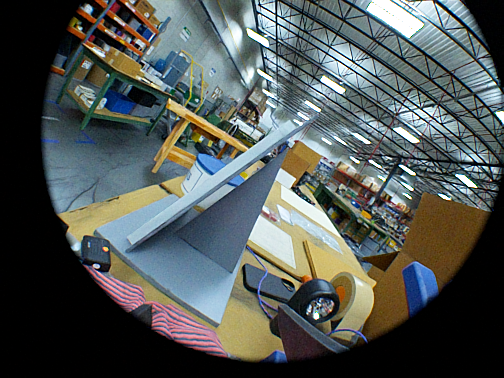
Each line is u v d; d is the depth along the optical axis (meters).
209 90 10.435
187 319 0.249
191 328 0.237
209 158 0.711
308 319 0.300
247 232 0.399
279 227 0.843
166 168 2.794
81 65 3.333
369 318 0.371
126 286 0.236
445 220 0.348
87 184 1.480
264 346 0.274
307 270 0.624
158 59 5.979
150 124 3.412
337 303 0.304
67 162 1.502
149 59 5.647
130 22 3.848
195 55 7.569
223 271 0.387
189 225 0.403
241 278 0.415
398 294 0.356
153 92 2.934
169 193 0.578
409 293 0.159
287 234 0.820
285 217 0.986
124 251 0.282
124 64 2.206
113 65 2.142
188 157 2.997
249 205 0.402
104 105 2.611
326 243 1.017
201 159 0.641
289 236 0.812
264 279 0.437
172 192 0.579
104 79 4.013
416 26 3.861
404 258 0.409
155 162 2.736
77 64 2.147
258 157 0.284
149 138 3.412
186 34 6.397
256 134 9.544
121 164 2.113
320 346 0.050
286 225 0.918
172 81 6.504
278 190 1.532
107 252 0.247
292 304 0.319
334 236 1.253
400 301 0.339
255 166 1.890
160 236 0.368
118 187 1.739
